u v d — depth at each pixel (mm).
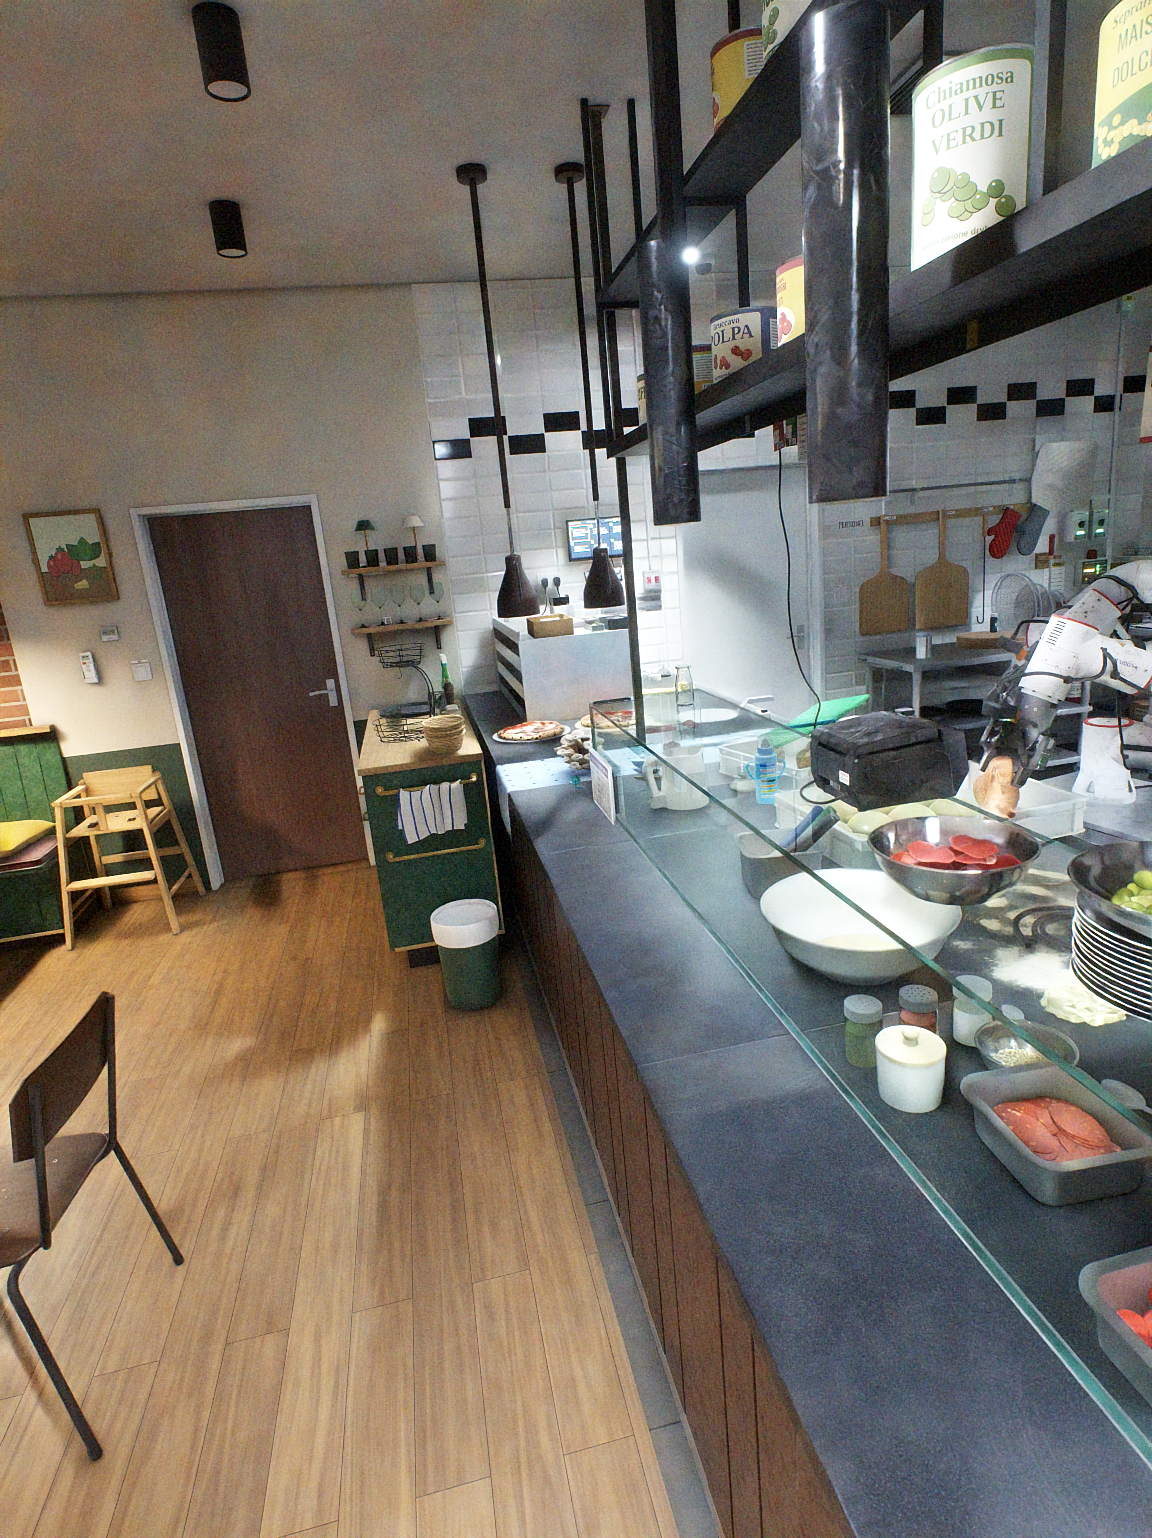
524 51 2331
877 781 1327
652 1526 1475
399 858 3377
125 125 2517
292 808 4786
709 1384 1311
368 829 4781
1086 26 2465
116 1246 2214
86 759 4400
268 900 4464
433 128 2702
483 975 3172
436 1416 1699
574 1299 1934
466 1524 1505
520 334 4356
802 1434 736
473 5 2115
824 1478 696
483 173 2992
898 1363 775
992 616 5035
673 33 1827
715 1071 1219
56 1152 1914
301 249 3616
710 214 2078
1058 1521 644
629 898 1835
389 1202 2279
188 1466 1647
